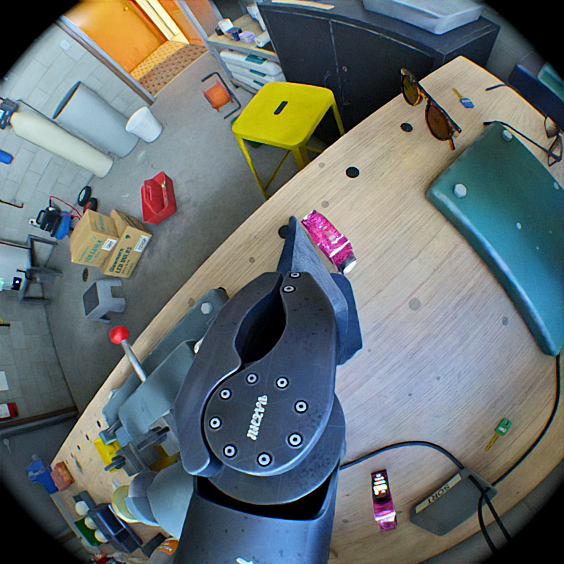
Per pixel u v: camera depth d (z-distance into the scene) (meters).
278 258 0.288
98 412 0.372
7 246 1.381
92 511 0.300
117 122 1.503
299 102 0.591
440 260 0.232
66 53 0.797
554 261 0.157
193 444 0.067
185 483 0.146
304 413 0.073
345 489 0.227
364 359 0.246
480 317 0.210
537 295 0.164
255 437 0.068
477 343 0.208
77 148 1.458
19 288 1.574
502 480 0.157
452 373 0.213
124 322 1.550
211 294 0.270
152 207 1.386
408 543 0.179
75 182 1.896
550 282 0.158
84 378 1.704
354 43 0.437
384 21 0.323
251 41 0.862
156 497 0.150
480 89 0.219
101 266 1.355
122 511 0.187
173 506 0.136
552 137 0.164
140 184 1.677
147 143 1.748
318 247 0.275
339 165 0.278
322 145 1.245
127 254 1.437
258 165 1.349
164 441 0.177
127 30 1.689
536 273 0.167
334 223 0.273
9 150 0.997
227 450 0.064
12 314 1.593
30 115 0.876
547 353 0.160
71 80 1.042
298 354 0.093
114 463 0.175
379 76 0.498
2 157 0.917
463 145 0.230
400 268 0.246
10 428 0.905
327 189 0.280
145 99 1.767
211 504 0.056
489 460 0.174
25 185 1.384
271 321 0.142
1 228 1.377
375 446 0.227
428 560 0.155
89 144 1.710
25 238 1.746
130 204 1.682
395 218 0.252
